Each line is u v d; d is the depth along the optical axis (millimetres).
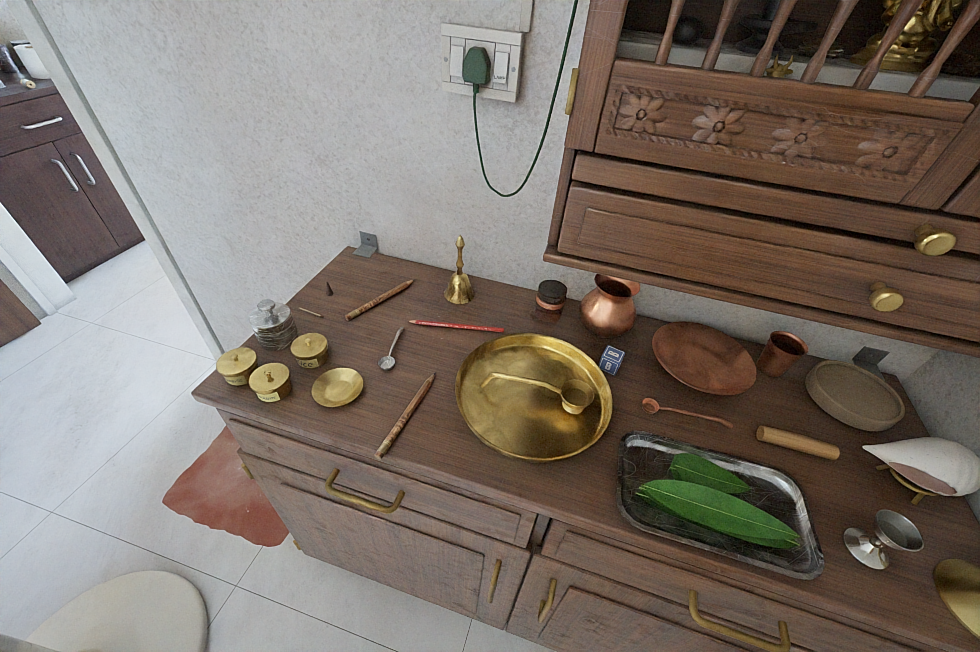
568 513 530
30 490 1219
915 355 735
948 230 332
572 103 364
